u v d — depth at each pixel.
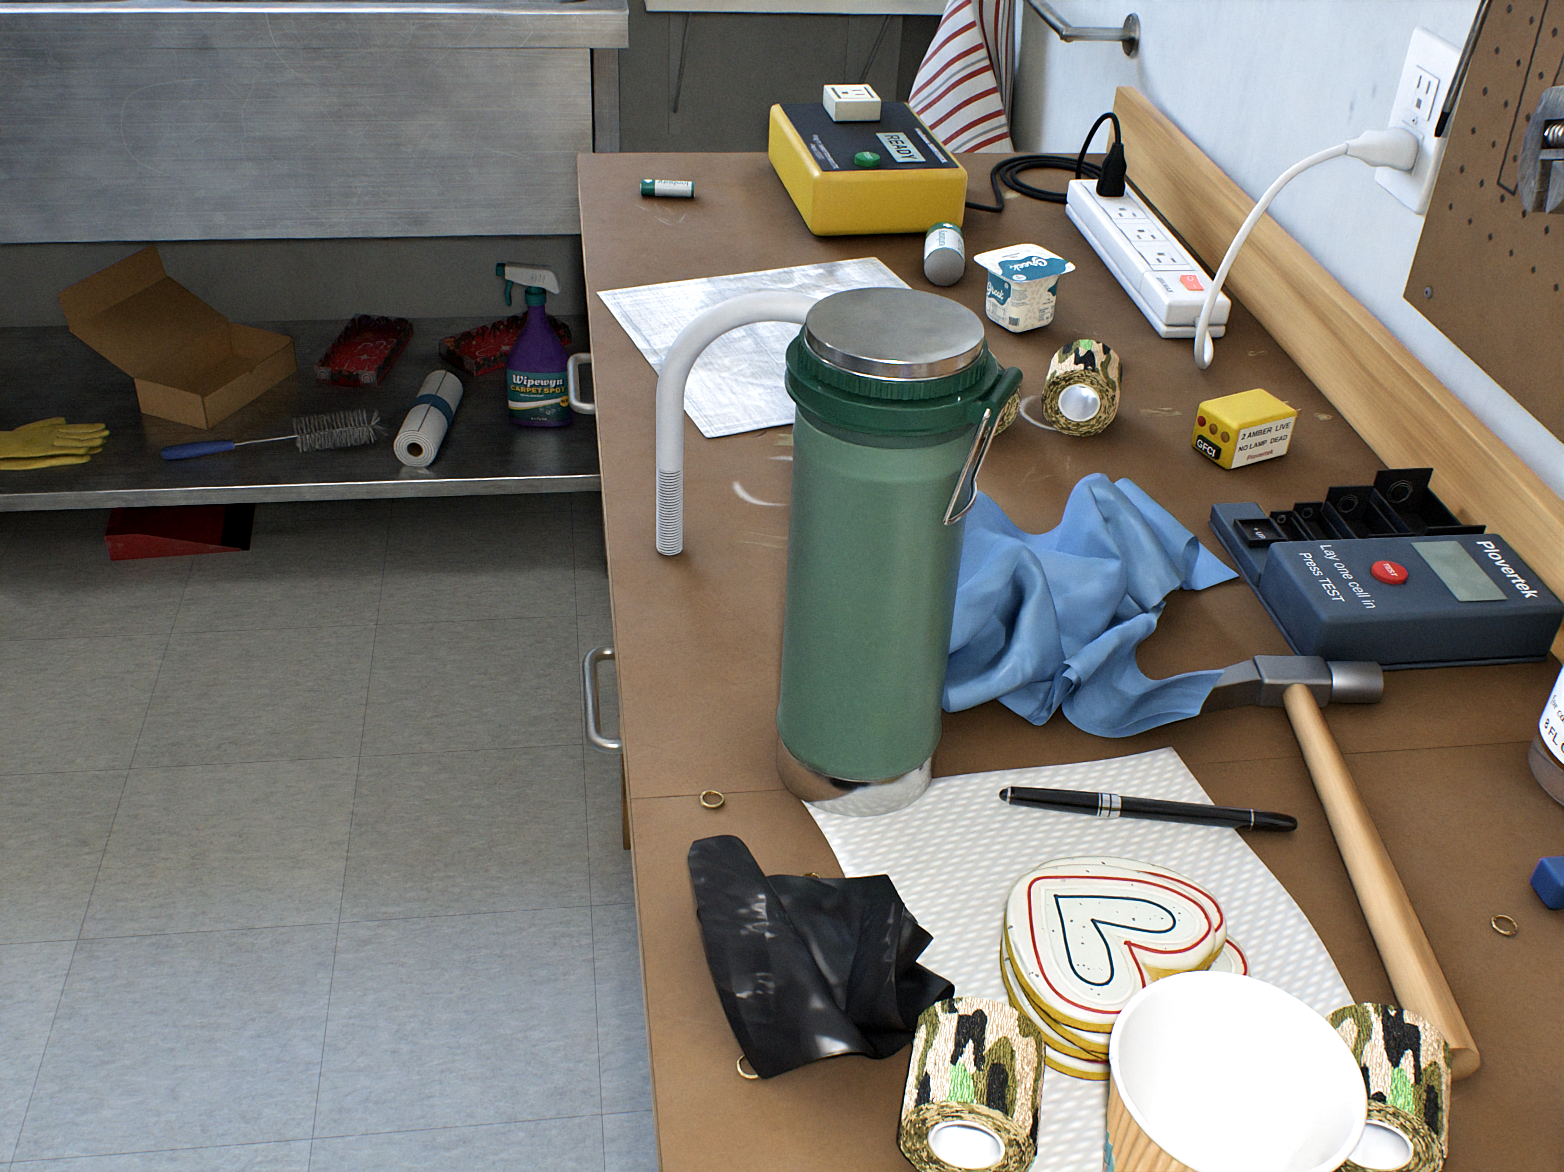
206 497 2.274
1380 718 0.832
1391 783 0.788
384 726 2.147
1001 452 1.052
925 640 0.696
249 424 2.424
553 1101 1.655
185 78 1.911
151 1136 1.592
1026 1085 0.569
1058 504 0.999
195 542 2.457
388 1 2.372
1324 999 0.666
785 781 0.762
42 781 2.021
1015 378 0.644
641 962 0.698
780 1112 0.608
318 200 2.025
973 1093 0.556
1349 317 1.102
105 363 2.571
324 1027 1.720
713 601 0.892
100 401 2.463
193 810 1.992
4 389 2.482
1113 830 0.749
